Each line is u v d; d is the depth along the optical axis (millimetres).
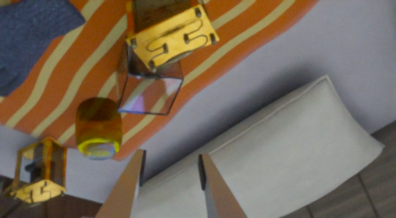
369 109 770
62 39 457
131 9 399
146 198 730
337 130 608
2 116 547
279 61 583
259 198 700
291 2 485
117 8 438
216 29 500
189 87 587
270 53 564
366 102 744
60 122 591
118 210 140
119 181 166
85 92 547
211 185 174
